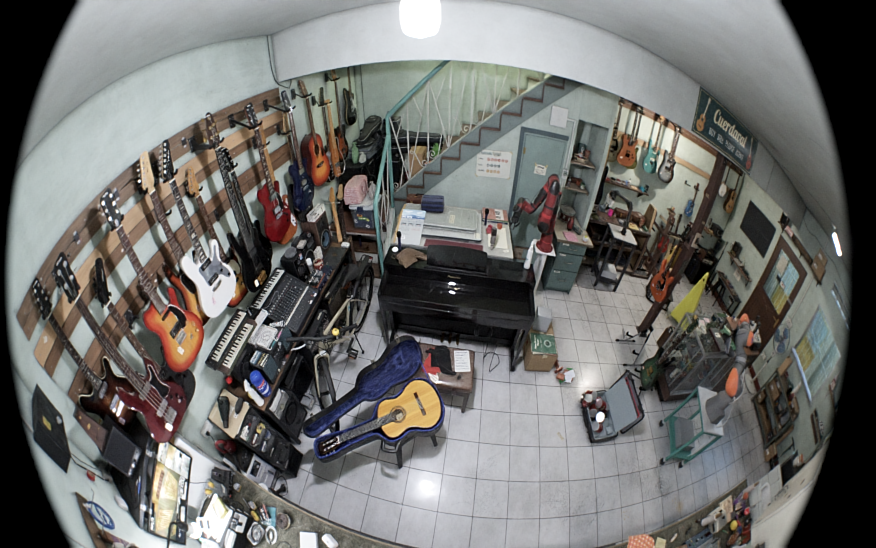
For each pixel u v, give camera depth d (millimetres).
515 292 2282
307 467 1911
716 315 1728
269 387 1638
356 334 2979
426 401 1842
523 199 2517
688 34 463
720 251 3088
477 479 1905
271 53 1601
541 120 2446
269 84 1710
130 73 461
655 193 3211
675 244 3374
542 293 3410
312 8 1159
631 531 1294
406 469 1977
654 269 3644
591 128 2717
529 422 2235
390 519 1673
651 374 2061
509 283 2244
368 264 2872
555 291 3453
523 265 2347
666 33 622
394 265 2351
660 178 2795
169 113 862
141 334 865
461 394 2102
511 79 2922
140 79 552
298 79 2078
